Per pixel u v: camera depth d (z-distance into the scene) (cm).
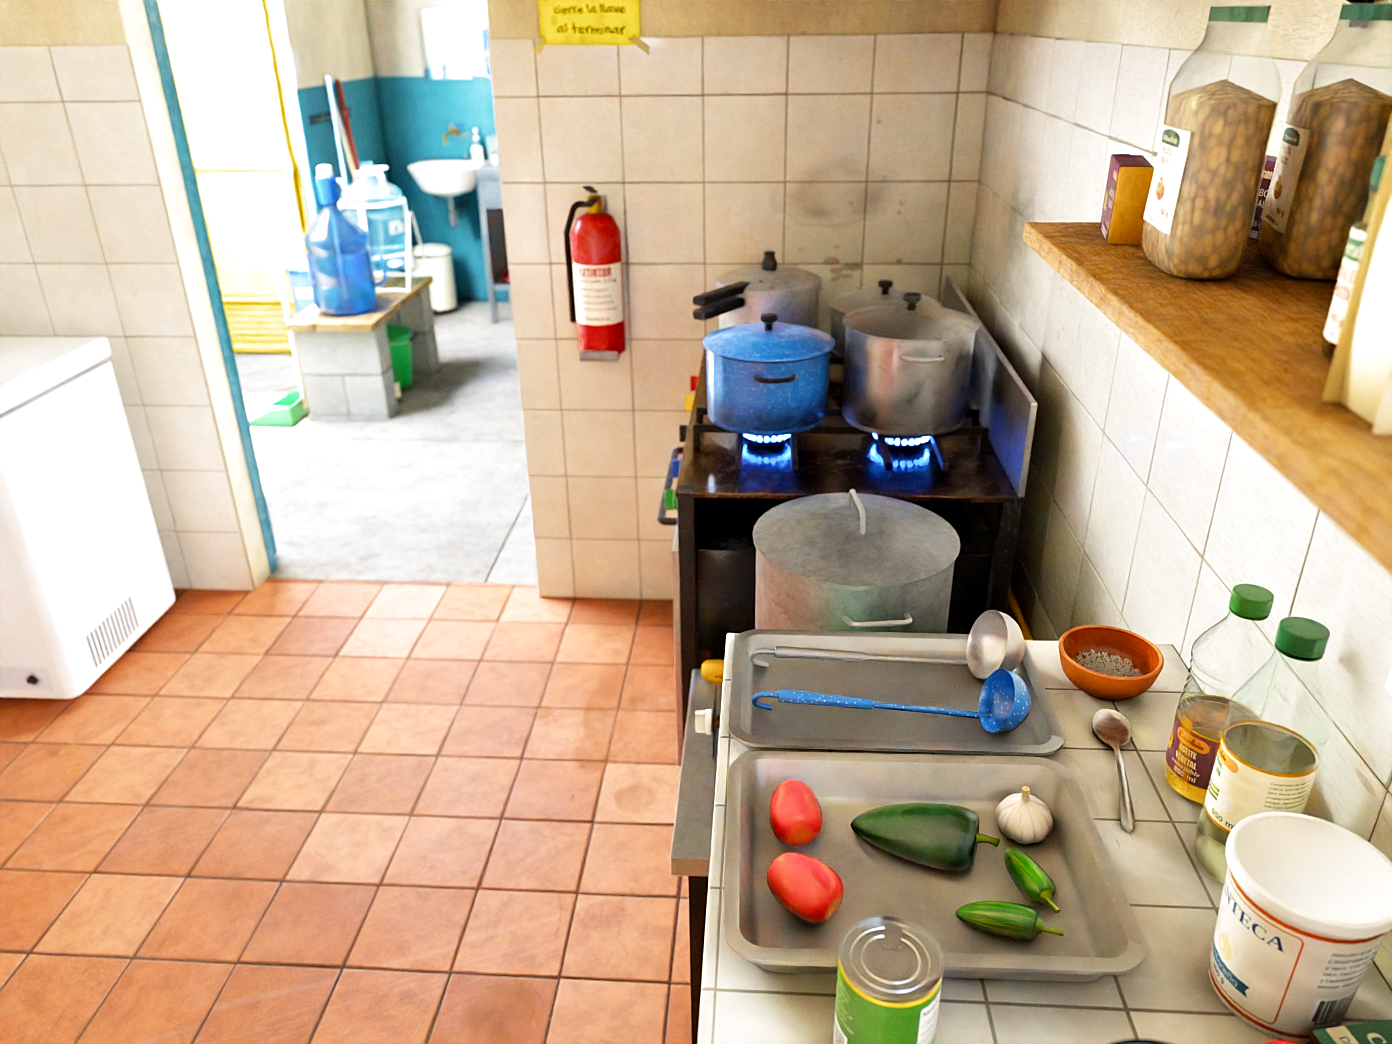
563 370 284.2
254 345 549.7
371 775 243.7
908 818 96.6
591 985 190.0
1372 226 53.6
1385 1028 77.5
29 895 211.6
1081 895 92.1
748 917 89.8
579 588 314.8
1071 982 85.1
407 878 214.3
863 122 250.9
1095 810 103.3
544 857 219.0
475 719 262.5
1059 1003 83.3
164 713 266.6
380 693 273.1
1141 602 141.1
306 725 261.2
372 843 223.6
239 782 242.1
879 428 194.0
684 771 173.2
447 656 288.5
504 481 396.2
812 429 200.3
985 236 245.9
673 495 199.2
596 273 257.8
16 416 242.3
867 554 148.5
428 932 201.6
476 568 334.1
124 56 255.8
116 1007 187.3
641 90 251.2
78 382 264.0
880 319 190.7
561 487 300.1
